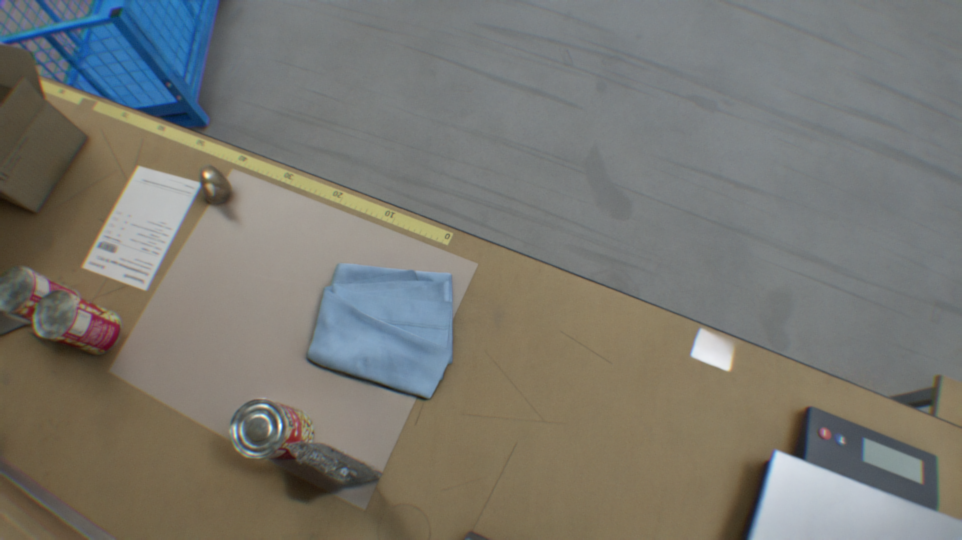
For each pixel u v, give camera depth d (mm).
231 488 728
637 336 788
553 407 756
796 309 1711
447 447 742
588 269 1783
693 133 1959
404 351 765
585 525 700
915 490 654
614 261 1790
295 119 2036
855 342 1665
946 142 1929
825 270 1755
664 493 710
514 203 1877
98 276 850
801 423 734
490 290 820
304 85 2094
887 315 1692
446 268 833
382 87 2074
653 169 1909
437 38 2155
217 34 2219
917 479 662
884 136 1941
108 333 785
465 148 1962
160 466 740
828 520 635
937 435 717
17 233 886
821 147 1928
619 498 710
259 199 887
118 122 962
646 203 1862
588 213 1855
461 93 2051
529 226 1844
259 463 740
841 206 1839
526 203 1875
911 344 1653
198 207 888
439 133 1989
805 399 746
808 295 1727
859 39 2120
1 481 533
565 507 709
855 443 690
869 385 1614
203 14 2049
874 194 1853
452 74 2085
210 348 799
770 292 1735
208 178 851
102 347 787
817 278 1746
